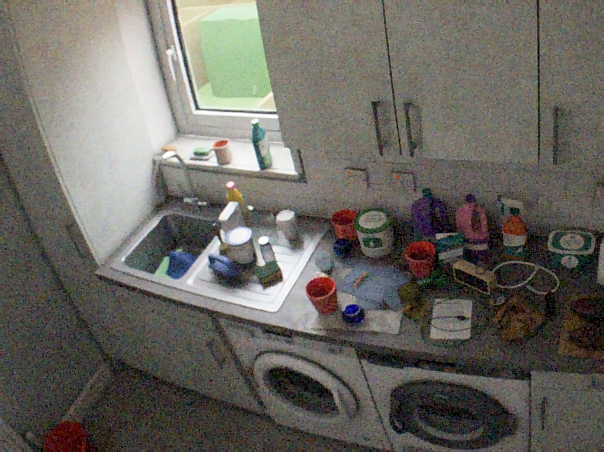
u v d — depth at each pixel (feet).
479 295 5.884
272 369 6.435
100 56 6.072
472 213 6.299
